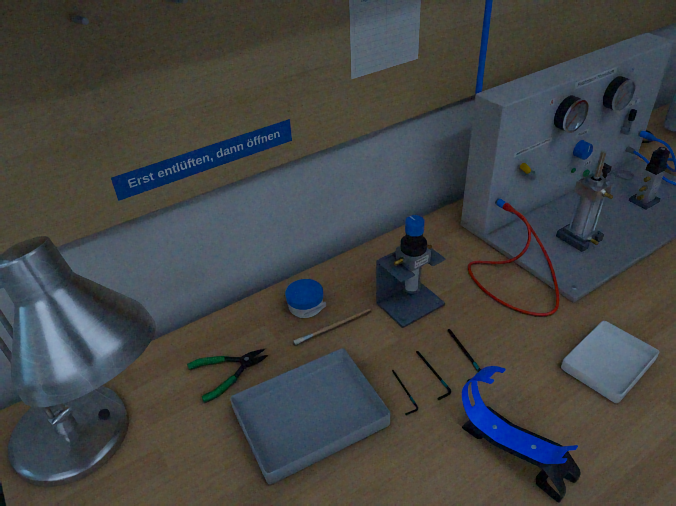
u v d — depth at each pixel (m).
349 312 1.046
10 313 0.866
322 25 0.893
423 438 0.841
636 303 1.036
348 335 1.003
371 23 0.942
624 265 1.099
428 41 1.033
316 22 0.884
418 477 0.794
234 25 0.813
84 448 0.827
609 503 0.755
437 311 1.040
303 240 1.141
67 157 0.776
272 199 1.041
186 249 0.990
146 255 0.950
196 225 0.976
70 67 0.720
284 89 0.914
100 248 0.895
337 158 1.079
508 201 1.168
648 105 1.293
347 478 0.797
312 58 0.914
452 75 1.112
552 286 1.072
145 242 0.936
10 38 0.667
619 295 1.054
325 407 0.886
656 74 1.242
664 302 1.035
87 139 0.779
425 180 1.259
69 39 0.703
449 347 0.973
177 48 0.784
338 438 0.843
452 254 1.162
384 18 0.952
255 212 1.034
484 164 1.098
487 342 0.979
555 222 1.212
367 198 1.183
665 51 1.214
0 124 0.708
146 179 0.859
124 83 0.768
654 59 1.205
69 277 0.511
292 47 0.883
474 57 1.121
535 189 1.204
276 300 1.078
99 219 0.850
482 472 0.796
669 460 0.799
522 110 1.037
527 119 1.060
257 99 0.896
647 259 1.128
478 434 0.840
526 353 0.957
